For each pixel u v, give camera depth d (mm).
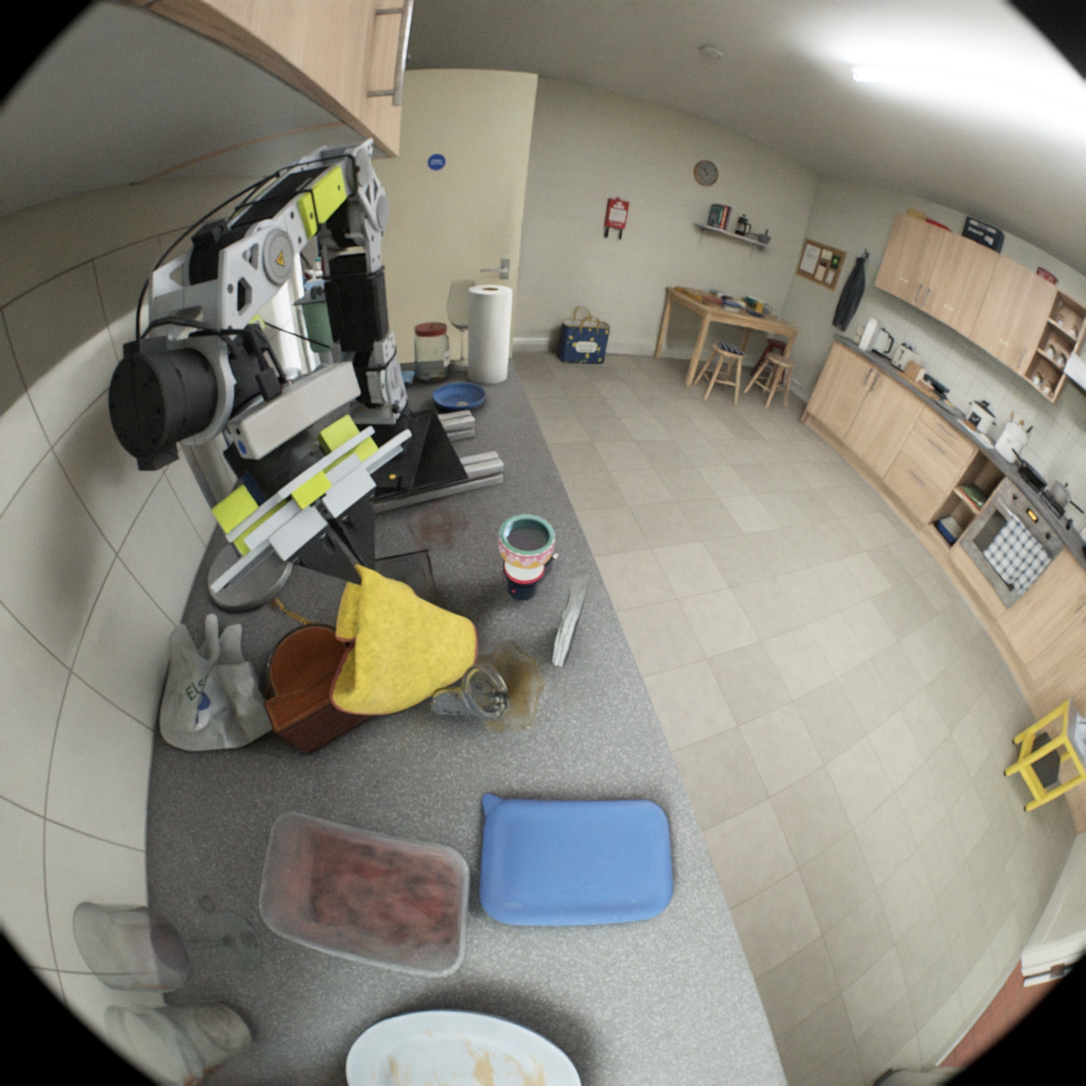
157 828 204
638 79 1665
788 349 3294
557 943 228
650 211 2819
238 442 186
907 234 1825
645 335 3701
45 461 169
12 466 124
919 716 1230
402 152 1160
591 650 467
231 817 251
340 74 178
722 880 849
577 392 2991
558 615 499
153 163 163
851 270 2713
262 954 155
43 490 167
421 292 1632
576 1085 96
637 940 230
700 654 1475
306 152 391
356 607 328
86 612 217
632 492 2167
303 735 306
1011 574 1338
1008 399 1554
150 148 125
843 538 2100
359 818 292
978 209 1144
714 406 3155
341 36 143
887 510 2413
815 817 975
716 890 265
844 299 2780
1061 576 1010
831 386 2802
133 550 312
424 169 1239
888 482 2382
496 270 1585
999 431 1682
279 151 335
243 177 457
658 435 2657
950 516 2103
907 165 1297
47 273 119
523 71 1735
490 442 761
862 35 397
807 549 1989
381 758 342
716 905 253
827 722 1253
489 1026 146
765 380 3924
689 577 1765
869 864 795
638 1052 132
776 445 2823
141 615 311
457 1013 152
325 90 165
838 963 530
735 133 2309
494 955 214
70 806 109
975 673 1371
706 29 819
